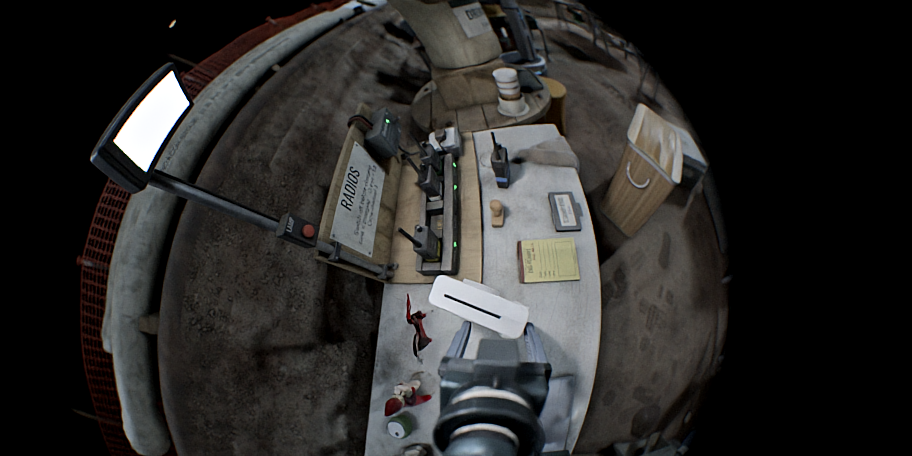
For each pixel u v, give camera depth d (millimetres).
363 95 1336
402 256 601
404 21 770
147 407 416
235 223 726
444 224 489
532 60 803
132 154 57
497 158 383
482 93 550
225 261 703
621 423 457
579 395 287
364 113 492
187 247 557
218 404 605
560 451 218
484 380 115
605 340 684
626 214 576
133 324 449
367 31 1269
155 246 586
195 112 557
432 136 559
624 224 634
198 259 603
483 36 297
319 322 1011
